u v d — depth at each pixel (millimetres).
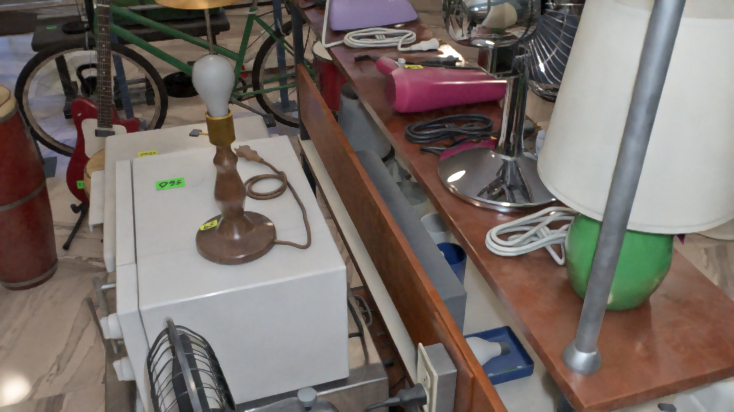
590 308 672
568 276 814
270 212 1147
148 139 1854
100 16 2561
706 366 718
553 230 907
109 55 2609
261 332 1049
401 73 1155
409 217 1331
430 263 1214
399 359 1340
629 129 563
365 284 1516
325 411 848
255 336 1049
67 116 3773
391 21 1557
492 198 953
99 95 2658
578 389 693
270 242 1055
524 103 956
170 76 4055
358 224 1502
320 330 1085
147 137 1863
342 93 1806
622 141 576
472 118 1178
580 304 798
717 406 914
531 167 990
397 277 1268
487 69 905
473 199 961
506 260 865
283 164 1277
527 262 862
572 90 661
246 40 3204
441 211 973
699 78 577
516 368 1272
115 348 1152
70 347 2356
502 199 951
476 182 978
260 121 1938
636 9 577
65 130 3672
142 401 1054
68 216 3006
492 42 853
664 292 814
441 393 1028
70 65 4408
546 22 906
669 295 810
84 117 2692
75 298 2564
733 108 595
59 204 3085
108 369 1208
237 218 1041
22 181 2356
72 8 5320
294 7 1802
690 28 561
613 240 621
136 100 3880
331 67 2623
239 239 1044
